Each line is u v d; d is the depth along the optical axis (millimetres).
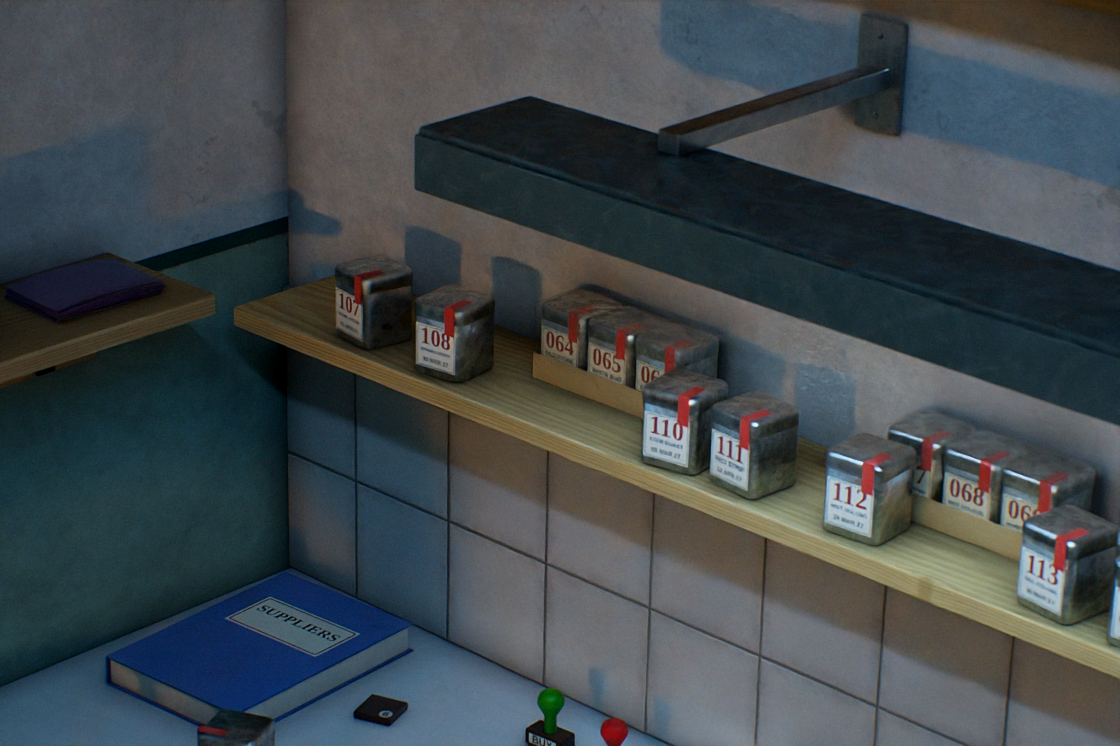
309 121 3241
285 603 3302
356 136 3193
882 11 2651
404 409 3245
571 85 2947
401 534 3308
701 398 2737
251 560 3421
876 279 2215
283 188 3292
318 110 3225
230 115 3202
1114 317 2135
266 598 3313
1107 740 2685
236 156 3225
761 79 2772
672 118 2864
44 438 3131
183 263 3210
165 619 3335
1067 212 2570
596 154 2463
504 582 3207
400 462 3275
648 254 2367
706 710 3041
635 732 3119
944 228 2309
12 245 3026
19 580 3161
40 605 3194
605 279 2988
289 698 3133
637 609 3072
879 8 2653
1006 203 2613
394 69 3122
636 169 2428
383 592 3358
